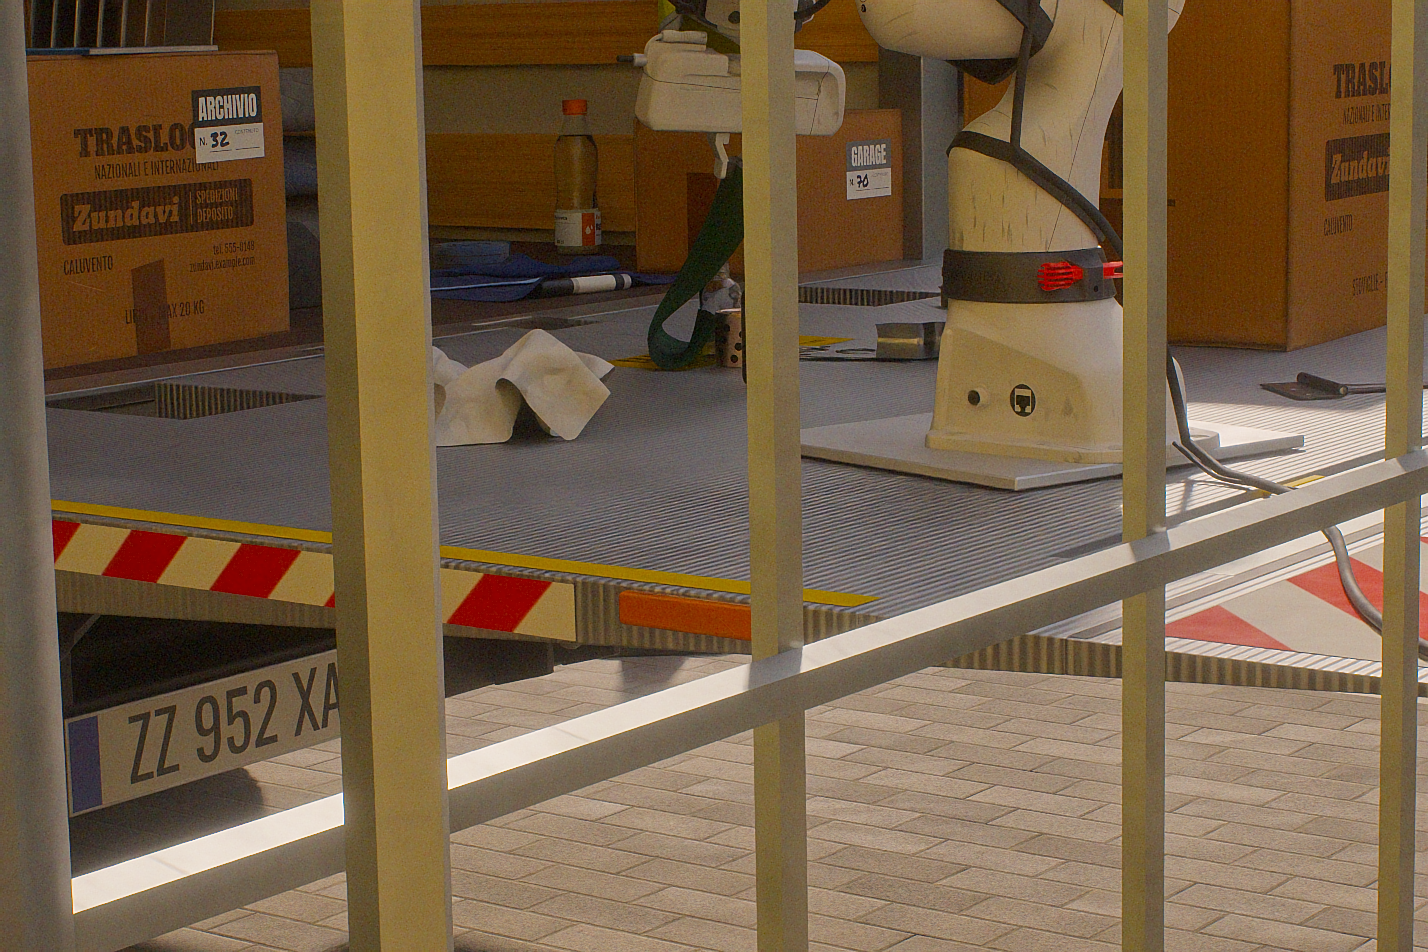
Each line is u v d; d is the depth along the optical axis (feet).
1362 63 9.534
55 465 7.311
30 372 0.608
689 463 7.133
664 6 12.750
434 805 0.424
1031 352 6.915
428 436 0.416
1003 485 6.609
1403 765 1.265
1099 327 6.937
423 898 0.426
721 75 8.963
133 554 6.438
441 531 6.251
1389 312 1.239
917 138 12.781
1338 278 9.476
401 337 0.413
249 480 7.006
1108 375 6.835
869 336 9.859
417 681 0.421
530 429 7.782
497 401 7.578
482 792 0.748
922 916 12.853
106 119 9.535
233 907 0.680
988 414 7.023
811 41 13.202
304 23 15.019
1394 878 1.274
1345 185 9.482
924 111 12.760
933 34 6.870
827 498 6.576
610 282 11.646
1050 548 5.910
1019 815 14.435
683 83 8.931
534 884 13.446
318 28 0.410
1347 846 13.790
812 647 0.880
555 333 10.154
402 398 0.414
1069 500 6.484
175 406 8.965
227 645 11.325
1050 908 12.931
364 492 0.415
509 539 6.138
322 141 0.413
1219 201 9.233
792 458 0.873
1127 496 1.063
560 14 14.028
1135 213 1.045
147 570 6.419
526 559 5.897
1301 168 9.134
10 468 0.601
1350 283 9.575
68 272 9.433
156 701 10.729
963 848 13.885
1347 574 5.431
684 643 5.563
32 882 0.613
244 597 6.253
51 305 9.381
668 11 12.741
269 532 6.272
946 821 14.354
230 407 8.824
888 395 8.327
